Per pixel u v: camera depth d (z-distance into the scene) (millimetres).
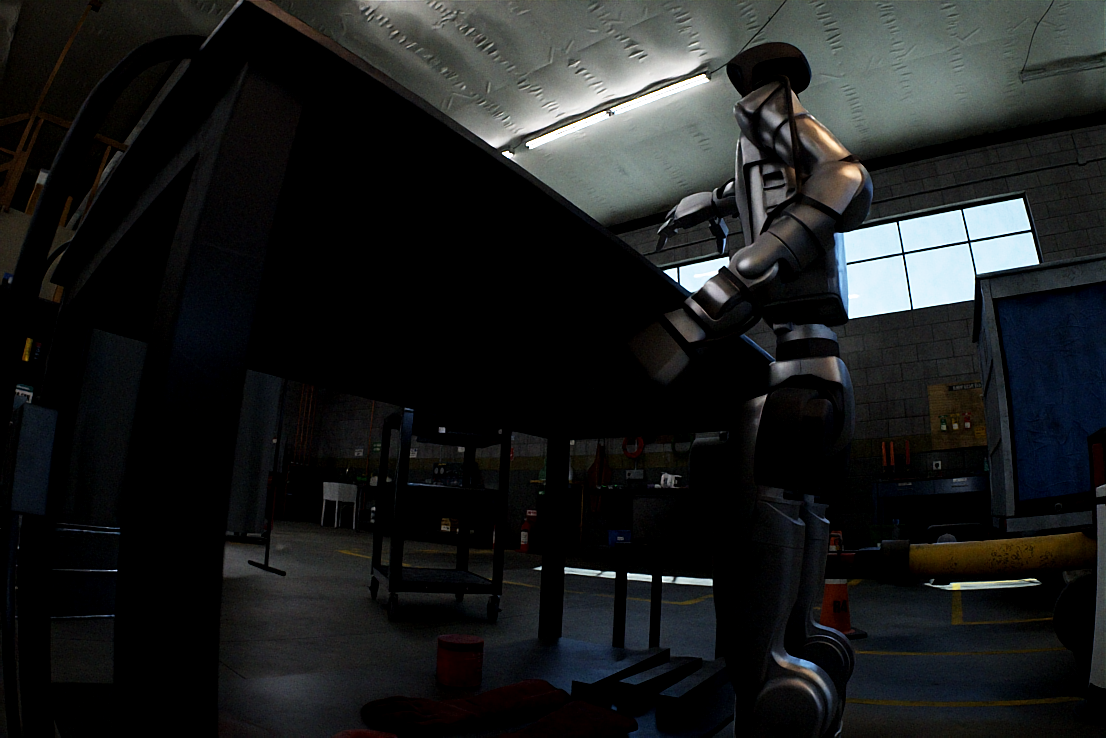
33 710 589
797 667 558
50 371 723
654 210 8328
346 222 598
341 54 364
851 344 6302
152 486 264
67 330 751
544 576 1634
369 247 657
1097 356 2372
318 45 350
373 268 716
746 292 597
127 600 254
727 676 1101
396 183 521
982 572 1558
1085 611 1173
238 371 313
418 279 746
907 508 5490
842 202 578
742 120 724
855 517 5816
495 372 1218
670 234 1170
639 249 8489
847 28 4768
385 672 1085
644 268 680
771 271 595
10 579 589
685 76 5728
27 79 5456
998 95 5021
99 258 581
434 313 873
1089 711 907
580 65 5788
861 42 4884
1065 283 2522
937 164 6028
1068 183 4964
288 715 770
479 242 636
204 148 339
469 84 6182
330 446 12203
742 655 576
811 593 754
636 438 7706
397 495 2738
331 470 11864
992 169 5582
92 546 1729
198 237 301
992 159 5596
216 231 310
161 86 5964
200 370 295
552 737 758
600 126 6672
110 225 585
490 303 821
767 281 595
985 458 5002
